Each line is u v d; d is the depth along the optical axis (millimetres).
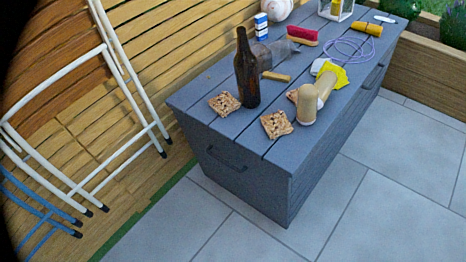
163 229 1144
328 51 1042
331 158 1267
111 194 963
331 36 1117
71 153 745
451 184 1281
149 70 863
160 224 1158
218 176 1177
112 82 764
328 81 788
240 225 1159
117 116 838
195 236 1127
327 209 1206
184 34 913
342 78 910
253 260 1066
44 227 749
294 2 1438
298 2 1456
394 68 1597
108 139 845
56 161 709
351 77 937
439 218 1169
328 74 794
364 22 1127
